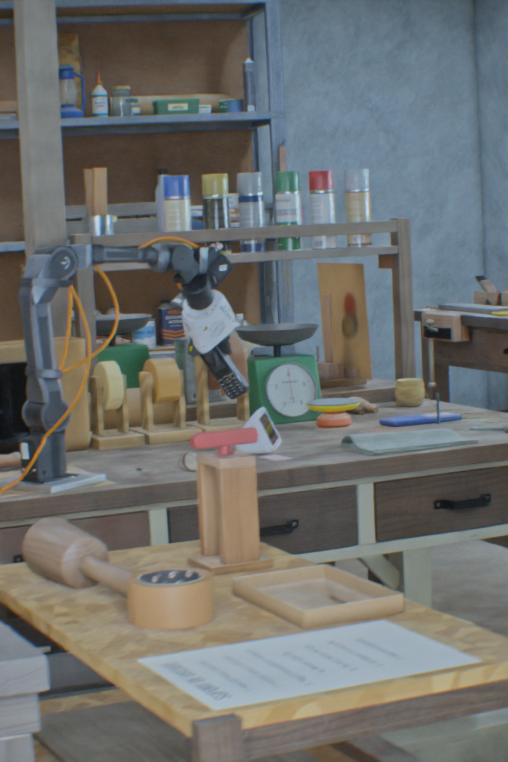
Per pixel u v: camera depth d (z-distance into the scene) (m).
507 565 5.979
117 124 6.616
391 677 1.649
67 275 3.110
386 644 1.773
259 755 1.575
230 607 1.973
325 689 1.619
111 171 6.813
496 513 3.494
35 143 3.846
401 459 3.338
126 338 6.898
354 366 4.371
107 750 2.059
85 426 3.594
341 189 7.097
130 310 6.890
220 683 1.656
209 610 1.905
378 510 3.374
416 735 3.505
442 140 7.190
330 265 4.421
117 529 3.143
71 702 2.291
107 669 1.751
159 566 2.217
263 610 1.951
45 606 2.015
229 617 1.925
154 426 3.760
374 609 1.891
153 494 3.122
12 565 2.259
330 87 7.040
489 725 3.544
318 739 1.600
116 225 6.473
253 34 6.907
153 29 6.796
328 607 1.865
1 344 3.609
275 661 1.728
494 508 3.491
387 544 3.392
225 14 6.868
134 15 6.773
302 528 3.306
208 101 6.761
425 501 3.419
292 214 4.140
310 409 3.908
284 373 3.901
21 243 6.332
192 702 1.597
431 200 7.204
